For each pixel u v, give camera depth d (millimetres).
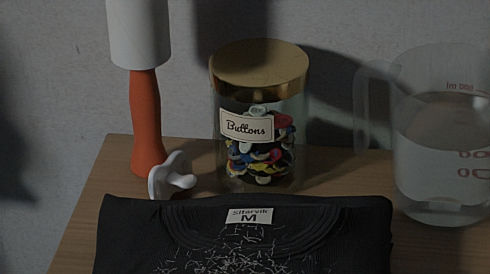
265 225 940
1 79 1174
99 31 1129
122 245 943
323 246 924
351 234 947
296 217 949
